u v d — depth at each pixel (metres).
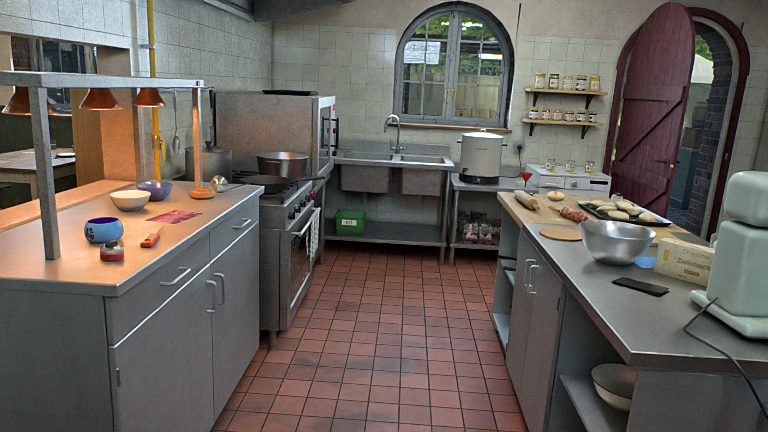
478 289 4.143
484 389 2.757
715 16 4.643
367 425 2.415
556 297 1.990
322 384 2.724
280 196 2.832
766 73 4.785
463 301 3.892
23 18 1.779
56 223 1.477
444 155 5.073
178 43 2.966
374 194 5.213
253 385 2.683
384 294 3.944
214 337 2.141
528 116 4.972
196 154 2.473
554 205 2.955
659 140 4.156
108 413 1.427
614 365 1.913
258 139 3.565
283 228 2.832
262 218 2.825
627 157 4.694
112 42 2.315
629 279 1.792
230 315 2.330
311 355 3.008
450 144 5.067
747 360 1.284
